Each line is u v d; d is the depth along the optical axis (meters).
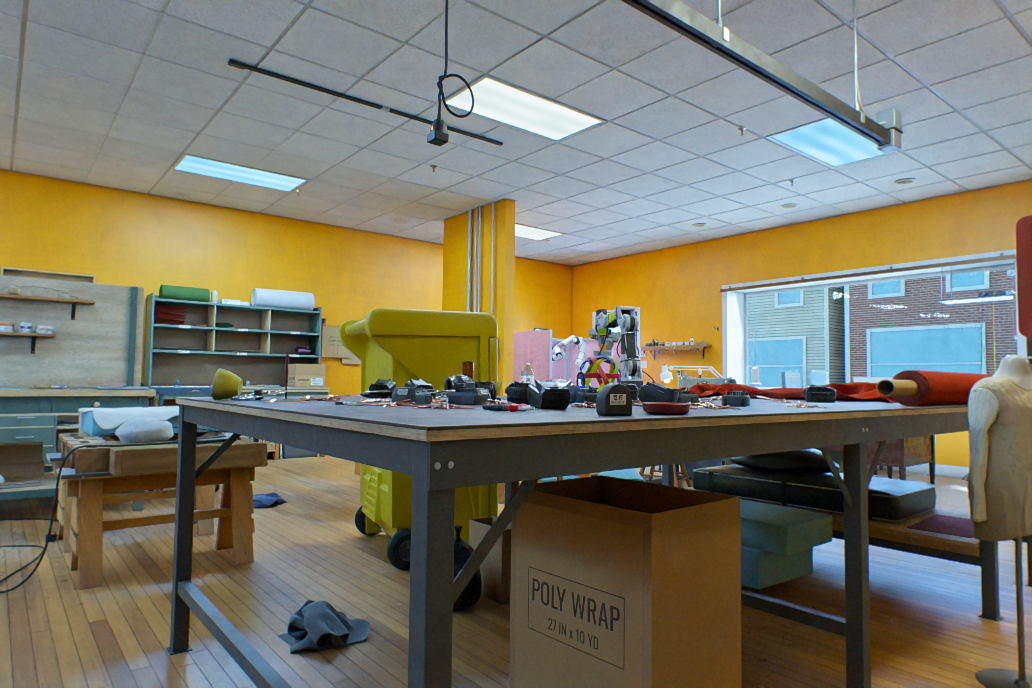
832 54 4.040
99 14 3.698
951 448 6.814
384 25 3.774
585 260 10.969
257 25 3.791
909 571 3.287
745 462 3.710
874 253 7.498
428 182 6.750
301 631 2.307
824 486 3.269
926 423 2.203
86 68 4.346
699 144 5.581
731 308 9.057
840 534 3.108
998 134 5.278
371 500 3.509
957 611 2.710
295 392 7.636
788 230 8.330
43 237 6.675
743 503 3.329
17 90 4.711
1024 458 1.982
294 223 8.335
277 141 5.638
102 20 3.760
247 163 6.223
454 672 2.082
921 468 7.018
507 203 7.300
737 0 3.484
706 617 1.494
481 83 4.496
